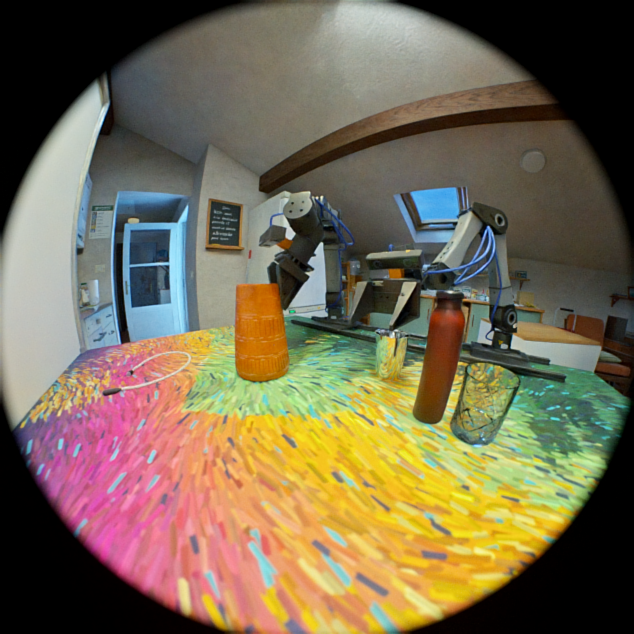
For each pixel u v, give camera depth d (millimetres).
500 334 399
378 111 857
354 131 1031
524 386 275
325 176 1723
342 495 145
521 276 1624
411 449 198
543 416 172
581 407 141
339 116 982
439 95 566
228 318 1937
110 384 268
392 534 95
